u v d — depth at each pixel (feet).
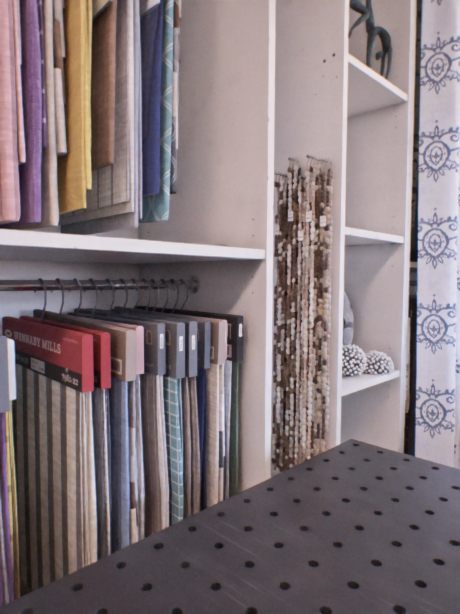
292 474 2.386
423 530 1.850
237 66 2.939
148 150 2.447
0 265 3.065
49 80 2.032
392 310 4.368
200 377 2.728
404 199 4.236
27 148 1.997
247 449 3.022
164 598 1.447
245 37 2.879
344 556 1.674
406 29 4.149
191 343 2.514
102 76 2.224
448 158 4.137
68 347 2.243
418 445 4.378
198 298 3.316
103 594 1.462
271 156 2.813
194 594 1.467
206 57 3.146
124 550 1.704
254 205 2.885
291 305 3.692
